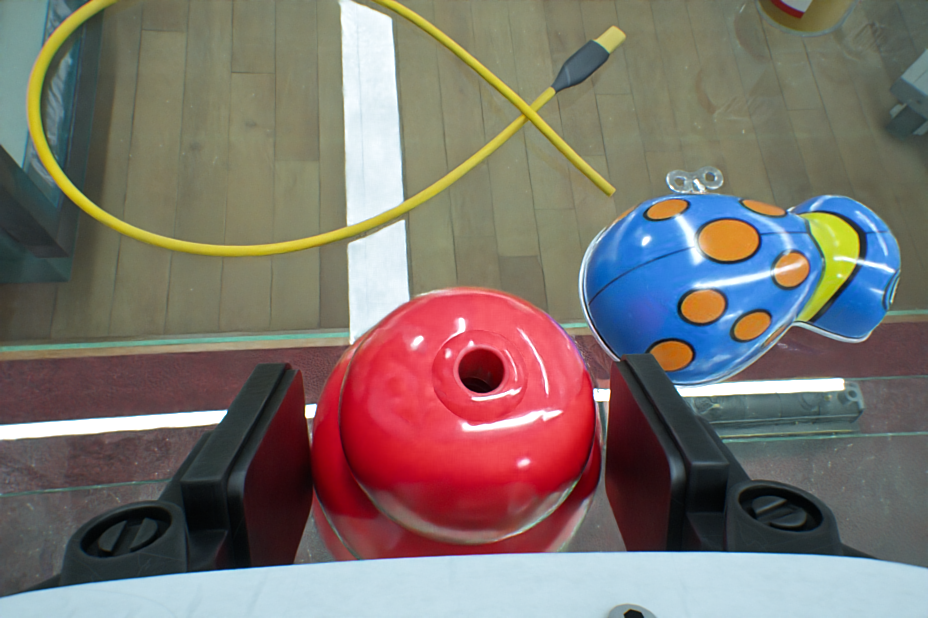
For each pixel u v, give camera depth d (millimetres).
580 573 57
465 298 114
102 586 57
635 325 200
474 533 109
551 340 112
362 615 53
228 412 108
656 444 102
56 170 220
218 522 94
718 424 832
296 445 124
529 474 105
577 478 115
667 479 98
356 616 53
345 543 129
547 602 54
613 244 206
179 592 56
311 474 134
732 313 192
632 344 204
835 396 849
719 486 95
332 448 125
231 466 95
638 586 55
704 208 199
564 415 108
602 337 214
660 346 199
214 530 94
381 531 120
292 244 219
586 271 220
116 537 86
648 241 198
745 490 93
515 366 105
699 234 194
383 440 105
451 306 112
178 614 54
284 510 115
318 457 129
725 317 192
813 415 845
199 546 91
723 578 57
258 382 118
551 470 107
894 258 211
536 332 112
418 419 103
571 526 128
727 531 84
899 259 214
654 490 104
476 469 102
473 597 54
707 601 54
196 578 57
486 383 128
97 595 56
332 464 125
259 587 56
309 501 134
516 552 122
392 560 58
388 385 106
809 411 842
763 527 85
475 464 102
